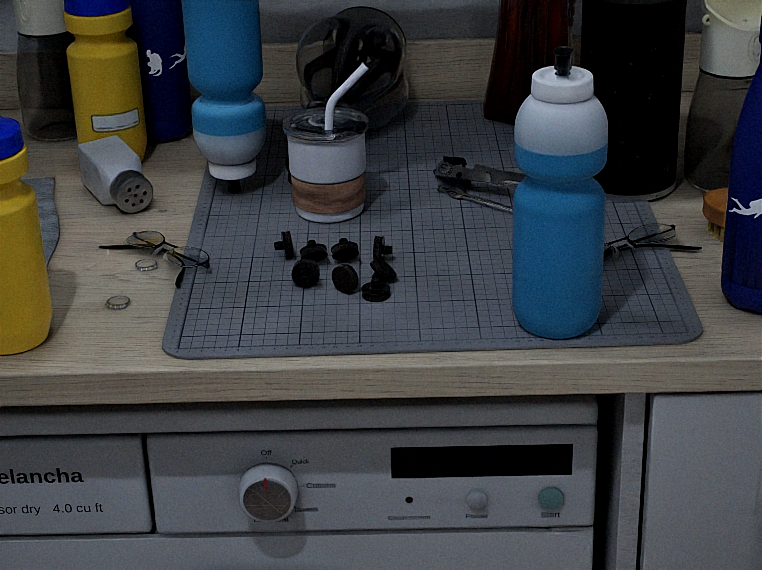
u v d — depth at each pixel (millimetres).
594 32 1403
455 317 1251
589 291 1190
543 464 1282
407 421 1267
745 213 1205
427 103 1732
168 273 1352
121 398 1204
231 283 1322
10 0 1725
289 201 1485
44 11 1601
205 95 1442
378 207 1464
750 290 1231
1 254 1175
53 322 1273
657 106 1417
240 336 1233
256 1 1410
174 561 1340
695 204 1454
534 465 1283
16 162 1159
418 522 1312
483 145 1606
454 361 1190
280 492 1273
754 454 1226
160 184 1544
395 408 1264
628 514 1274
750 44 1402
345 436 1274
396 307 1271
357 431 1276
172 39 1600
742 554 1272
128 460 1286
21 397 1205
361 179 1430
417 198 1481
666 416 1211
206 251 1385
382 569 1341
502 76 1640
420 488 1296
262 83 1749
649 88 1406
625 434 1238
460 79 1744
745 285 1231
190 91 1754
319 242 1395
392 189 1504
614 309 1255
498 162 1560
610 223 1412
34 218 1191
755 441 1221
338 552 1333
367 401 1274
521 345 1204
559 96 1122
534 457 1279
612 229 1400
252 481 1270
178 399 1204
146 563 1341
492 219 1429
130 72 1539
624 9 1373
